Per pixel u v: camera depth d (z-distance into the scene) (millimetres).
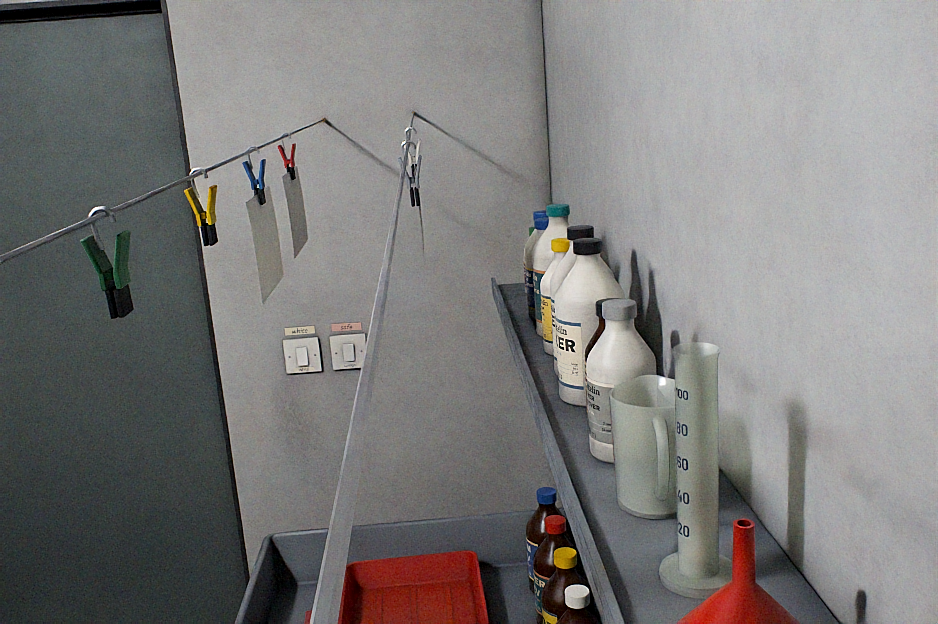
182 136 2069
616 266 1441
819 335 690
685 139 1002
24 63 2085
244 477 2274
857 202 611
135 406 2294
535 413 1163
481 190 2129
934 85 508
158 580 2413
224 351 2194
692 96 963
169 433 2315
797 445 752
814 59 659
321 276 2161
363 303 2181
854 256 622
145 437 2315
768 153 763
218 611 2443
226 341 2188
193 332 2255
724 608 637
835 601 701
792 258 730
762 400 826
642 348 973
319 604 133
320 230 2134
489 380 2242
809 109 675
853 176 614
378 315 295
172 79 2039
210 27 2015
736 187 849
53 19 2065
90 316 2234
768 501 832
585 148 1632
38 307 2222
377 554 1994
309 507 2302
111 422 2301
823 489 706
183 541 2389
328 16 2020
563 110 1851
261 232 1177
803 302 715
